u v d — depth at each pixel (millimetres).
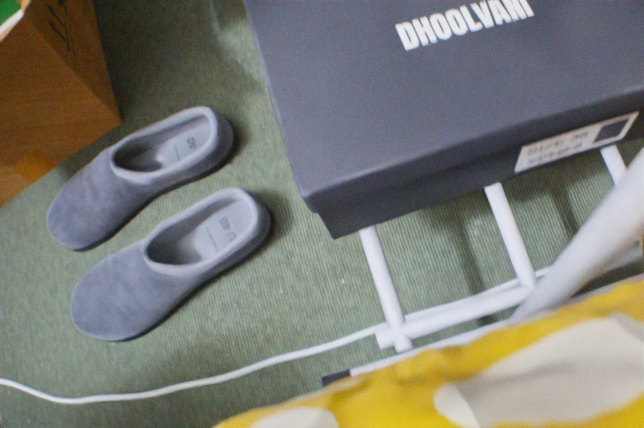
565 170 677
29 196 684
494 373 219
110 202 622
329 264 655
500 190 517
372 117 402
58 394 624
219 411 620
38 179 689
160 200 677
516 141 426
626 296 239
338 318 641
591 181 673
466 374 226
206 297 649
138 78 719
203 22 736
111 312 591
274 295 648
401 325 491
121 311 592
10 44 459
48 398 617
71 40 591
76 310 596
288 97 407
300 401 242
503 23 419
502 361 227
